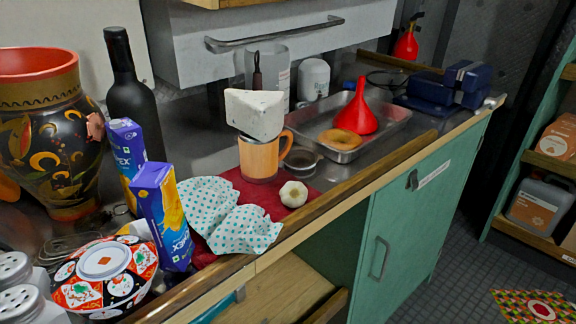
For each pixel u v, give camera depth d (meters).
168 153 0.773
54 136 0.483
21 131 0.467
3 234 0.563
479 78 0.901
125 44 0.525
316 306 0.948
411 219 1.054
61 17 0.606
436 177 1.052
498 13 1.771
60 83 0.477
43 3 0.584
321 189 0.679
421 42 1.891
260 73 0.734
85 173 0.548
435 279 1.632
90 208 0.602
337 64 1.338
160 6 0.746
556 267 1.651
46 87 0.464
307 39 1.036
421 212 1.095
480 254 1.770
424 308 1.505
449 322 1.456
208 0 0.593
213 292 0.490
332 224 0.913
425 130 0.900
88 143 0.520
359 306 1.047
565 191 1.595
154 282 0.493
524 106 1.837
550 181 1.656
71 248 0.517
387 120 0.941
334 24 0.984
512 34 1.760
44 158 0.487
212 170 0.723
